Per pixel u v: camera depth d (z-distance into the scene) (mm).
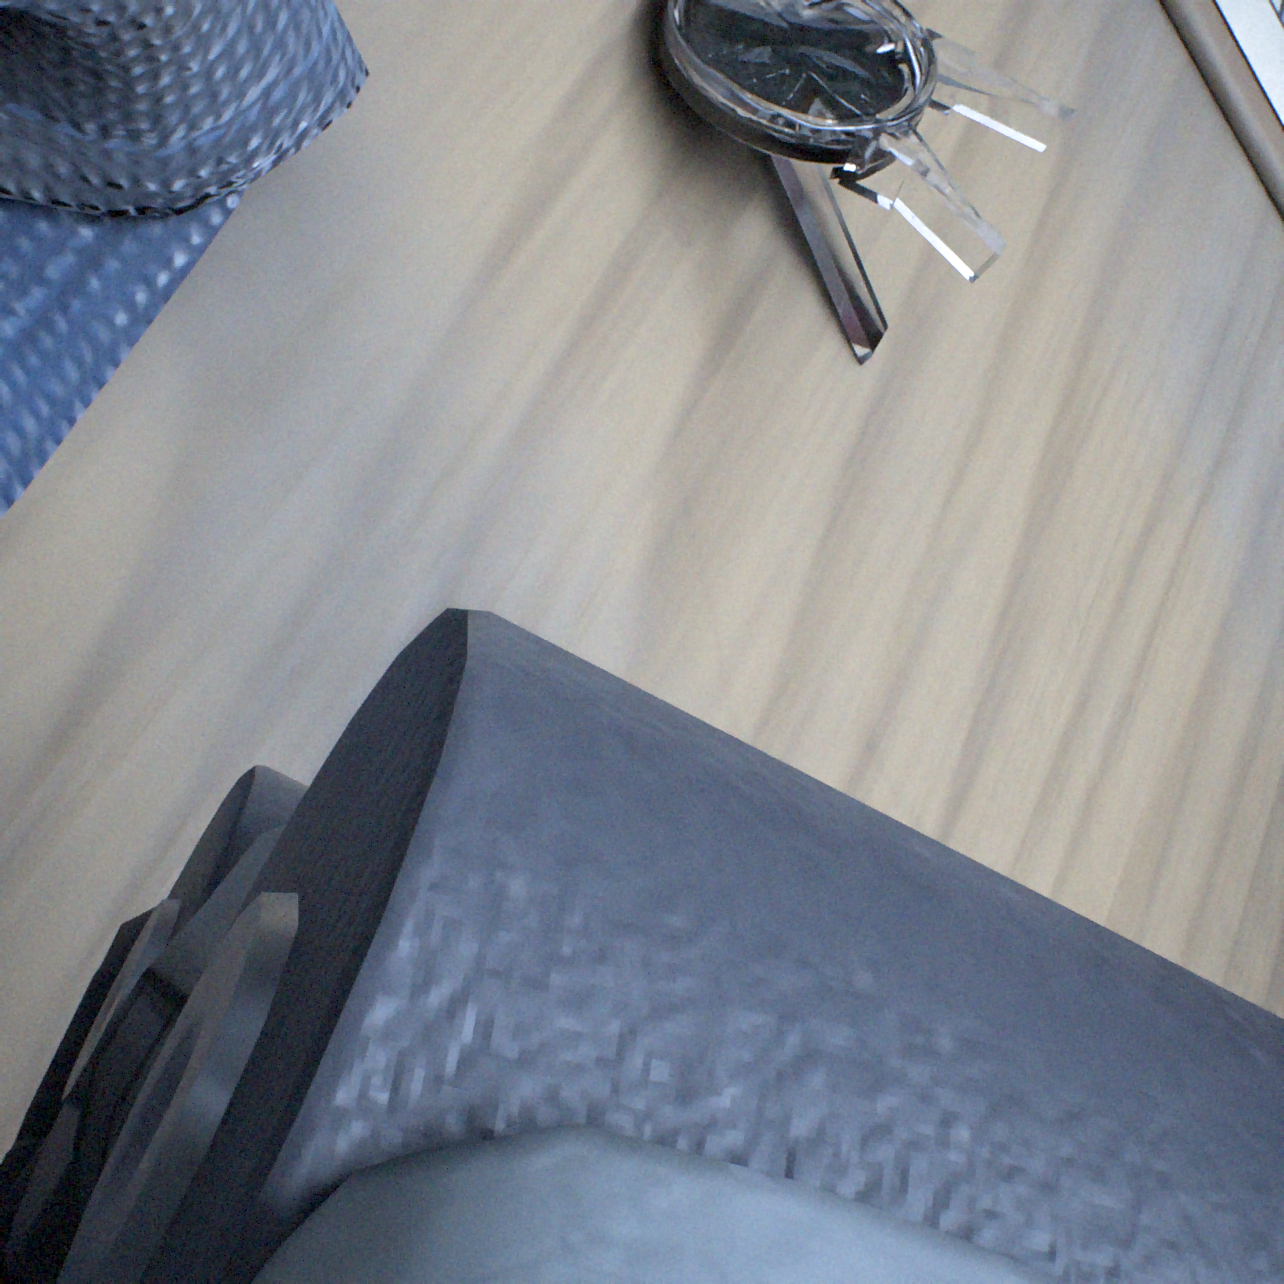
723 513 211
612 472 199
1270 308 323
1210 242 310
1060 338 270
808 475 223
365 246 179
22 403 143
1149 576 279
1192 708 282
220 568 162
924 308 246
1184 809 276
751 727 209
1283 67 331
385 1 185
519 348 192
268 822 62
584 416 197
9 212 149
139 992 55
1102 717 263
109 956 96
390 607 175
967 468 248
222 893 56
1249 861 288
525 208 195
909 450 239
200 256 160
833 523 225
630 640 197
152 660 156
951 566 242
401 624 175
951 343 249
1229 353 309
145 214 156
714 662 206
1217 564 295
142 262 156
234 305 167
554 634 189
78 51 142
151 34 141
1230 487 302
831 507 225
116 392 157
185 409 162
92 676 152
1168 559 283
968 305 254
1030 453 260
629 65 211
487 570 184
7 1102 141
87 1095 55
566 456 194
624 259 205
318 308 174
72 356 149
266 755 162
